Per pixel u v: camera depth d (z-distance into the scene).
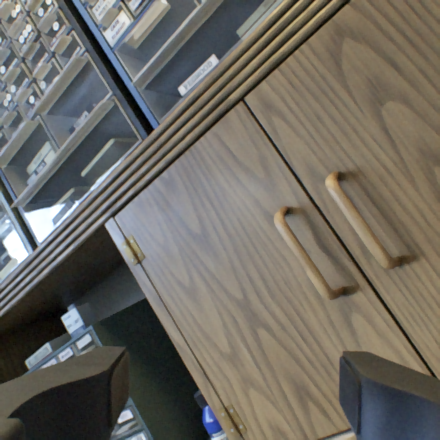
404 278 0.402
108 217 0.581
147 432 0.634
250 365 0.499
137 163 0.542
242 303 0.493
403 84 0.380
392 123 0.389
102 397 0.110
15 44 0.666
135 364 0.686
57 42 0.653
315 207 0.436
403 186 0.391
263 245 0.470
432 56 0.366
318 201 0.433
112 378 0.113
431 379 0.105
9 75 0.702
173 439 0.657
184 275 0.530
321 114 0.420
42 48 0.658
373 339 0.424
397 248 0.401
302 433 0.477
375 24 0.385
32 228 0.701
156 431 0.643
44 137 0.727
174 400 0.704
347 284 0.429
